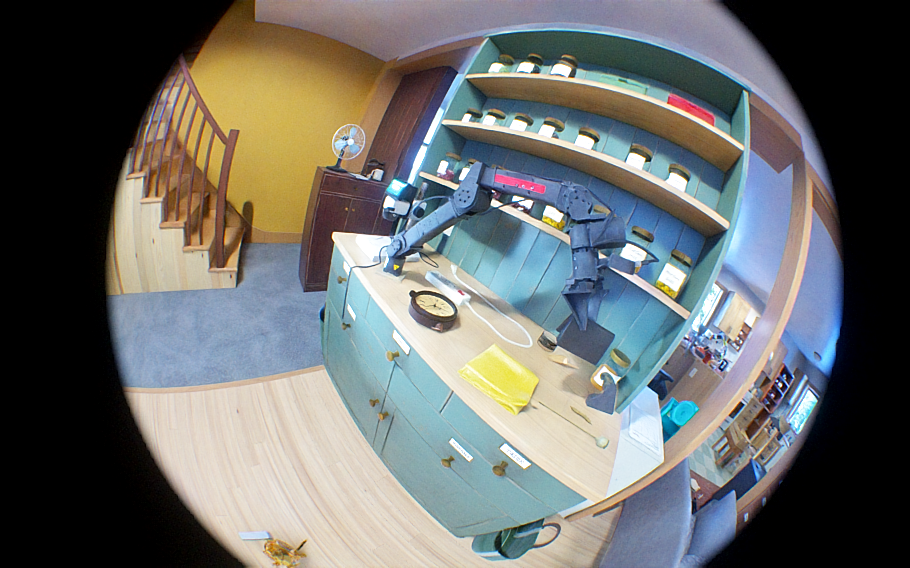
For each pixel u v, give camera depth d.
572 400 0.490
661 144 0.510
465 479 0.443
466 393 0.410
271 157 1.495
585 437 0.379
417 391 0.522
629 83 0.423
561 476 0.287
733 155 0.275
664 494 0.412
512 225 0.880
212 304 0.878
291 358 1.052
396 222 2.663
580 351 0.409
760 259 1.176
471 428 0.422
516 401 0.401
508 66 0.827
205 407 0.398
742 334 2.064
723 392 0.427
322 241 1.557
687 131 0.373
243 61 0.548
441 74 1.414
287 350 1.079
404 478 0.657
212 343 0.696
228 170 0.764
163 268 0.477
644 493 0.543
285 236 2.058
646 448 0.563
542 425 0.387
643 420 0.731
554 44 0.574
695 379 1.621
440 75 1.421
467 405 0.425
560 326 0.449
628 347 0.628
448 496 0.504
